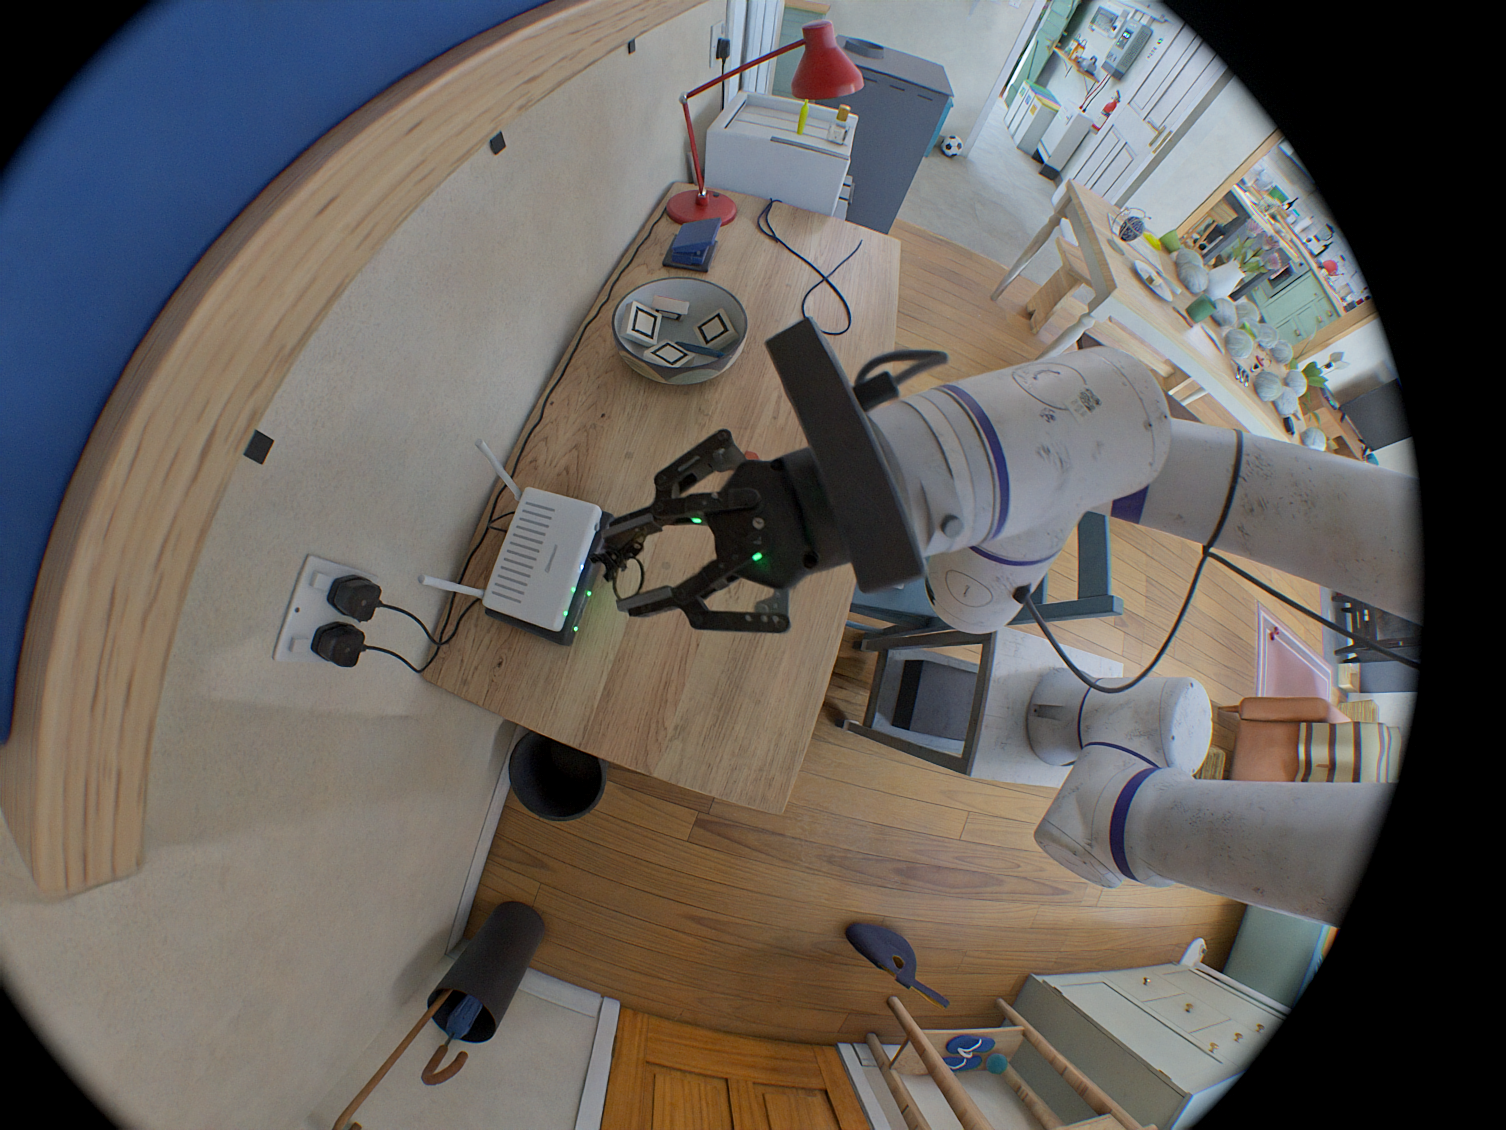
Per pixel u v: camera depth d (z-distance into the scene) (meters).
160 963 0.171
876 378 0.151
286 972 0.352
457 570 0.649
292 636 0.340
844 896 1.138
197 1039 0.183
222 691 0.270
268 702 0.328
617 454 0.658
